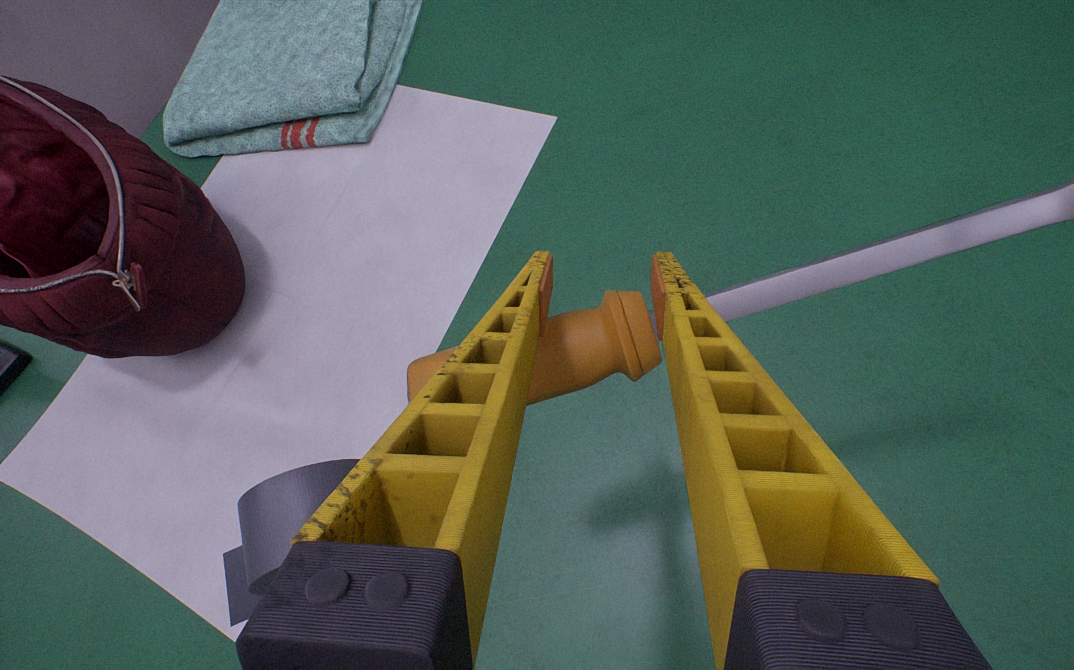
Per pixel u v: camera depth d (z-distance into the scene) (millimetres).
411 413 92
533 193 453
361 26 531
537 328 142
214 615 389
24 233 501
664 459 354
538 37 515
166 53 1121
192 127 540
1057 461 305
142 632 398
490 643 340
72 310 354
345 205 498
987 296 342
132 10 1058
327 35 540
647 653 318
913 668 53
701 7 480
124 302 372
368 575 64
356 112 520
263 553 310
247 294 488
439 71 530
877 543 67
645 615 325
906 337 345
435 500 82
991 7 413
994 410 320
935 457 318
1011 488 305
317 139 521
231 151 553
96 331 379
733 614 66
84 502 450
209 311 432
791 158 408
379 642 57
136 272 346
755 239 392
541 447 376
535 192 453
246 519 324
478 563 77
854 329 354
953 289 349
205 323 436
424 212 473
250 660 59
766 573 63
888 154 391
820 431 338
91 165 516
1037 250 345
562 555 348
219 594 394
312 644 57
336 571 63
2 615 430
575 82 484
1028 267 343
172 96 561
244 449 432
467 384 106
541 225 440
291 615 60
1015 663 282
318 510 73
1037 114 376
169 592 404
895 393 335
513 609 344
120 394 482
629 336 156
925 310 348
